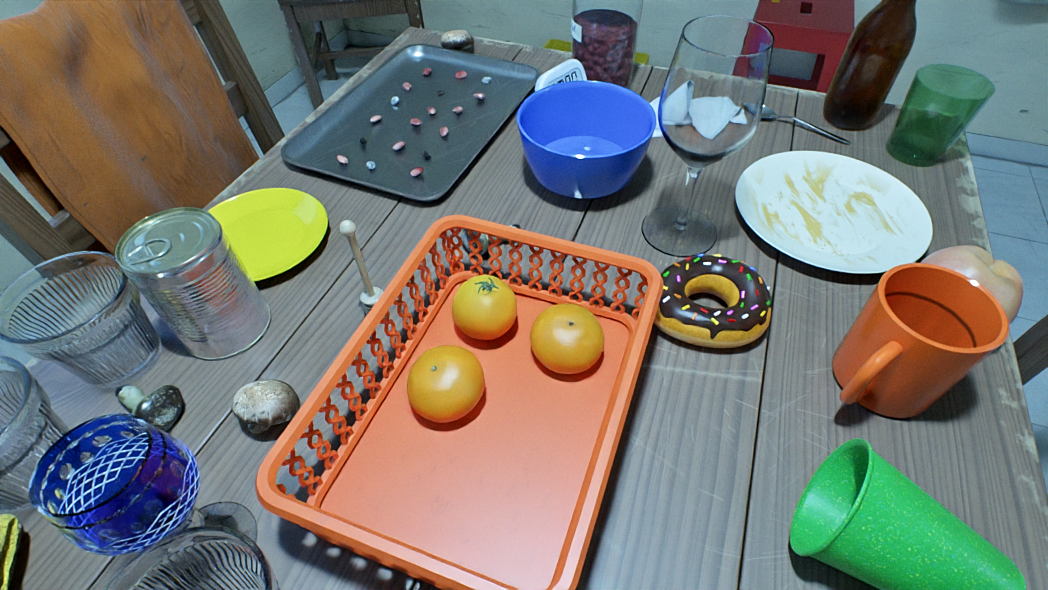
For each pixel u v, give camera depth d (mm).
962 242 571
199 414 453
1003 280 440
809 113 729
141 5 704
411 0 1768
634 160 562
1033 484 408
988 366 474
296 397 441
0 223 615
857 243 560
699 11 1895
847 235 568
